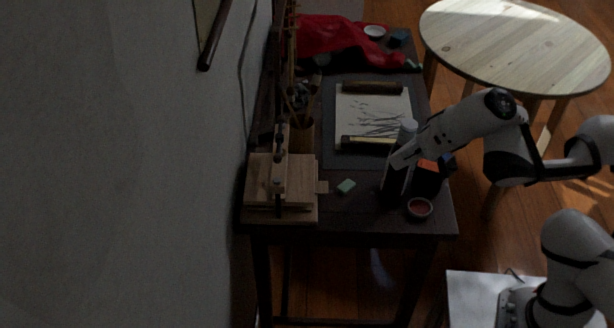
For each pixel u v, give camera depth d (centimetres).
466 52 183.8
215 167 97.6
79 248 40.0
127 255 51.3
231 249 120.7
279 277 198.3
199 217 85.1
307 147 135.1
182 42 69.4
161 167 62.5
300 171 125.8
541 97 166.4
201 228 86.9
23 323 31.5
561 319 91.4
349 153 140.1
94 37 41.1
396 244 130.4
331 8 320.5
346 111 153.7
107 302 46.0
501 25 200.9
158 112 60.3
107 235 45.8
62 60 35.9
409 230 120.9
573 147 100.9
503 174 94.4
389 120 151.0
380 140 140.0
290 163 127.9
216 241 101.1
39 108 33.1
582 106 285.7
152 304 60.0
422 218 122.9
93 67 41.4
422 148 101.1
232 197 119.7
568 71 176.8
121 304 49.7
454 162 110.3
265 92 161.0
